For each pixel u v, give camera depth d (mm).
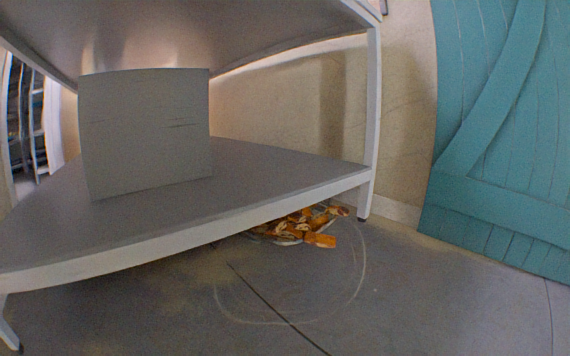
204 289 457
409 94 667
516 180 367
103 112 348
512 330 181
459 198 531
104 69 884
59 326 197
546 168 264
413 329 317
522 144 334
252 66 1368
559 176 218
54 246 187
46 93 792
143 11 435
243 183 524
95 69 822
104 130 360
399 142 744
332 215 841
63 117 1050
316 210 914
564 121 171
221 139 1468
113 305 336
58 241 202
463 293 368
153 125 441
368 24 564
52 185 449
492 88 373
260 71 1311
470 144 477
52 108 874
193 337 319
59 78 630
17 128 1362
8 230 155
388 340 307
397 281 472
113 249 242
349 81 854
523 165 340
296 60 1058
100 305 320
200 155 545
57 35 298
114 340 249
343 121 927
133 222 305
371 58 628
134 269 478
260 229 755
